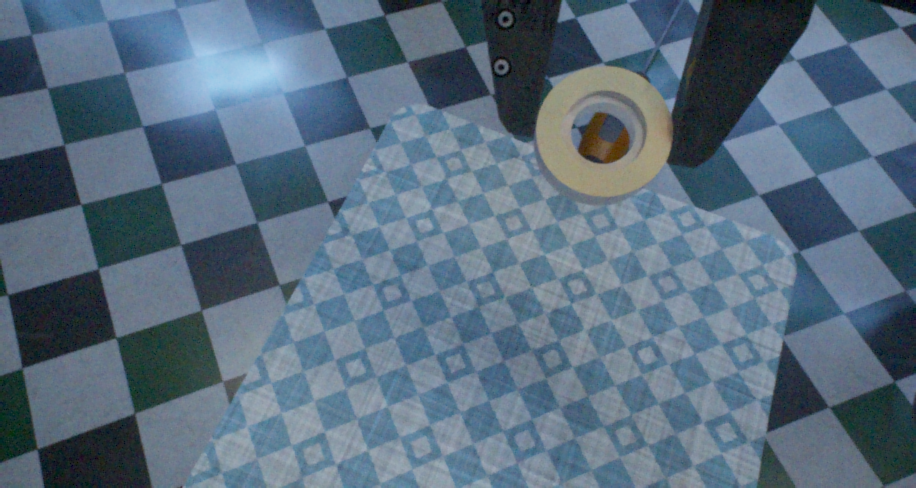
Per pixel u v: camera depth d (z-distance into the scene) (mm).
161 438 454
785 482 481
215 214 524
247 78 579
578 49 627
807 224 570
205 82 573
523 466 466
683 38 643
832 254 560
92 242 506
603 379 496
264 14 609
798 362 519
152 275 500
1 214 509
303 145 557
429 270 519
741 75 314
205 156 544
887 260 562
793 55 645
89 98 556
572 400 488
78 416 456
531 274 526
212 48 588
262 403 467
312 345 487
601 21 643
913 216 582
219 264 508
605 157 544
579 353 503
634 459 475
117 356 474
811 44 652
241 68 583
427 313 505
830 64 644
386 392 478
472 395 482
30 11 585
